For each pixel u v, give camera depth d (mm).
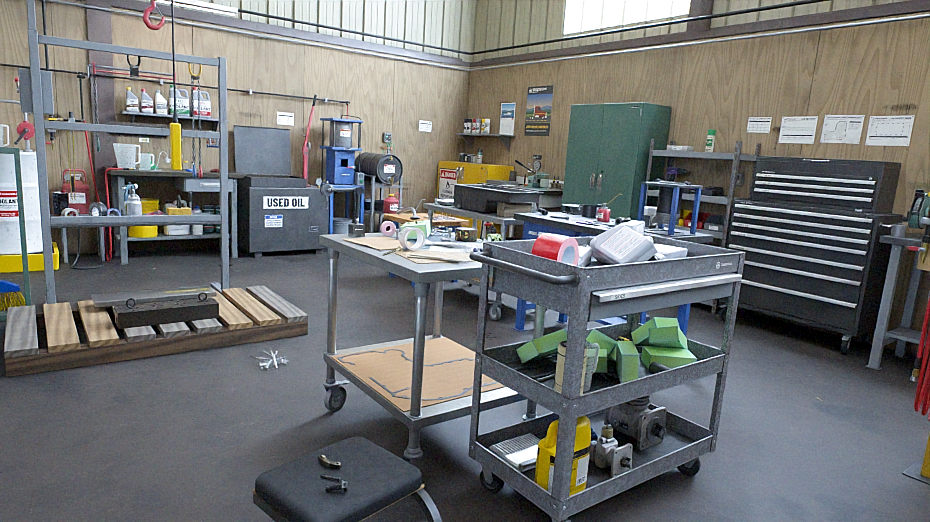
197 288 4114
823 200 4381
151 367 3210
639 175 5636
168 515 1978
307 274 5691
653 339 2337
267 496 1475
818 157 4719
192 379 3087
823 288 4297
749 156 4997
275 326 3770
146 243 6252
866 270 4068
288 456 2395
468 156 8051
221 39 6319
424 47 8025
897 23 4244
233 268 5746
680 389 3376
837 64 4570
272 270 5767
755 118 5105
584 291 1729
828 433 2925
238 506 2050
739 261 2237
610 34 6541
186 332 3450
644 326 2482
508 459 2147
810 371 3824
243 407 2804
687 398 3252
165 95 6102
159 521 1945
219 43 6315
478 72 8142
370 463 1618
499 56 8069
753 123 5121
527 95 7381
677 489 2334
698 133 5545
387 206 7037
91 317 3558
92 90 5697
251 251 6275
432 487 2240
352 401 2945
